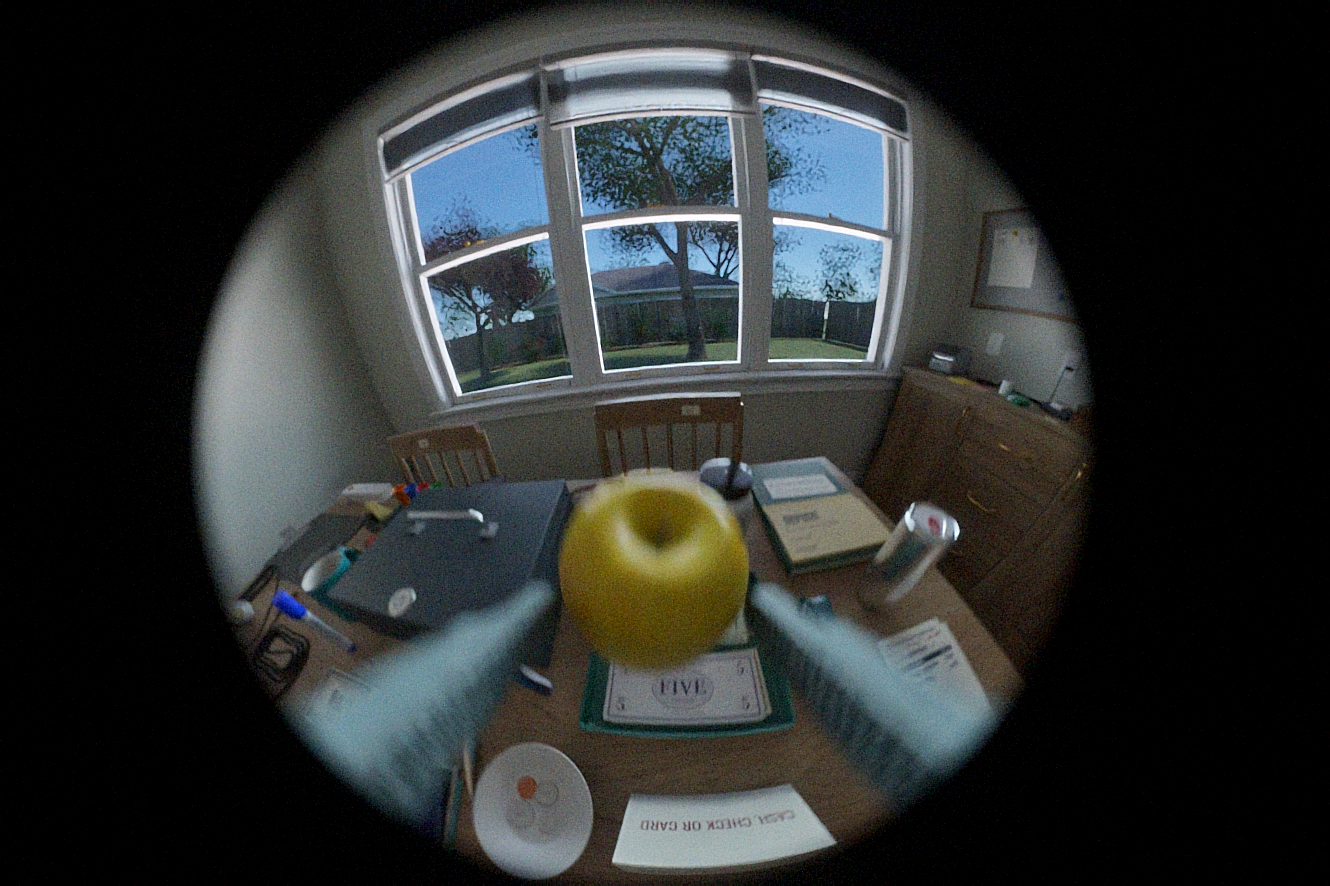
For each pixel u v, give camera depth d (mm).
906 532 177
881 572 203
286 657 141
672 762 136
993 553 492
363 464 923
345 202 522
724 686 184
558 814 95
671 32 324
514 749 131
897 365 965
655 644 56
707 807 95
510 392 1121
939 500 767
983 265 559
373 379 977
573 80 433
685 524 84
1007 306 509
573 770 122
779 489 420
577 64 403
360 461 907
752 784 111
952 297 766
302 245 479
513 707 177
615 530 76
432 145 490
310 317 606
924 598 205
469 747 131
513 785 111
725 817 83
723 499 253
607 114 513
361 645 200
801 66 360
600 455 653
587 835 78
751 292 842
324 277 628
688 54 382
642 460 1260
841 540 295
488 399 1124
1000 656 107
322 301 648
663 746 149
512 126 510
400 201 633
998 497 498
